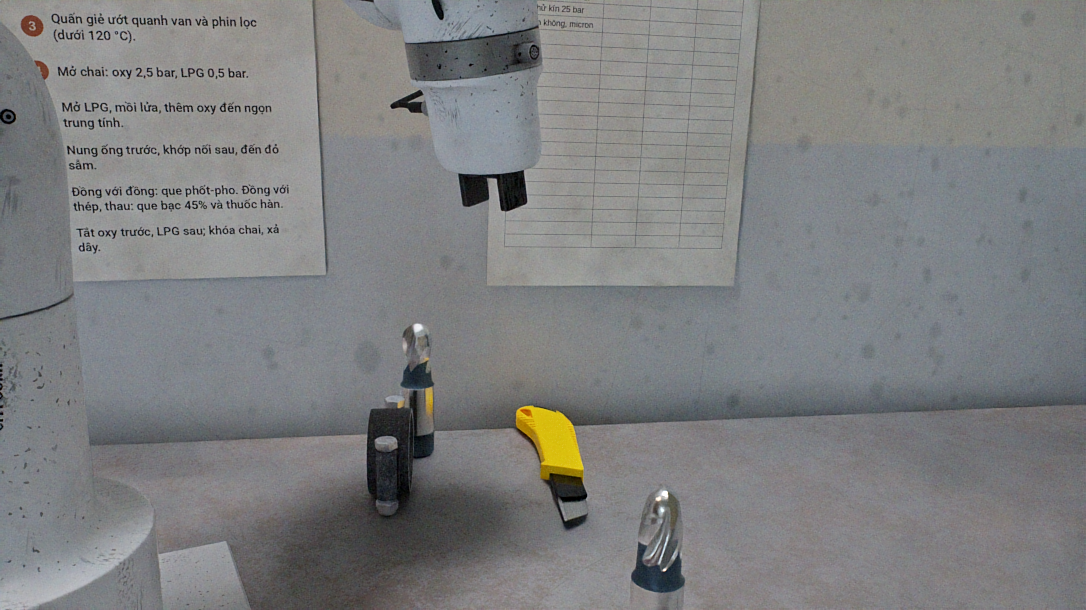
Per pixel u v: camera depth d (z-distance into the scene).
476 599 0.491
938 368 0.819
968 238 0.792
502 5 0.477
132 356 0.690
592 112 0.705
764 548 0.553
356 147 0.682
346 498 0.602
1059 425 0.770
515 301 0.733
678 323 0.763
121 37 0.633
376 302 0.713
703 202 0.739
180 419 0.708
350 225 0.695
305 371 0.717
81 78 0.635
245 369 0.708
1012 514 0.607
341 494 0.608
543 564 0.528
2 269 0.308
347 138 0.679
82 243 0.662
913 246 0.785
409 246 0.707
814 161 0.749
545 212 0.718
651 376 0.771
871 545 0.560
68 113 0.639
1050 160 0.788
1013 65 0.760
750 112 0.729
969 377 0.827
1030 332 0.827
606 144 0.713
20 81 0.305
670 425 0.745
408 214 0.701
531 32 0.496
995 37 0.751
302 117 0.668
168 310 0.687
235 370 0.707
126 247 0.668
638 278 0.745
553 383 0.756
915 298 0.797
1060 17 0.757
